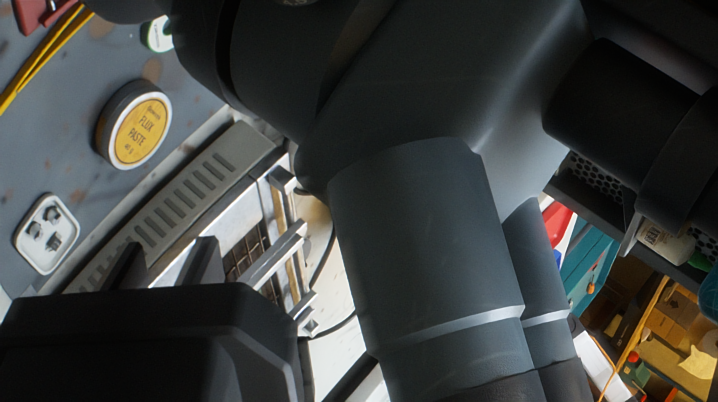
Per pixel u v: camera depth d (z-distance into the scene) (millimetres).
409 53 171
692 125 187
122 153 457
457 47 170
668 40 187
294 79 183
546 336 229
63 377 179
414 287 161
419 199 162
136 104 442
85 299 204
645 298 5368
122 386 181
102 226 507
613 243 2776
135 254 258
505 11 169
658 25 186
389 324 162
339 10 172
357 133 172
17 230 405
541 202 1584
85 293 207
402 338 162
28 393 171
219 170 562
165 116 480
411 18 171
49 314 196
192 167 557
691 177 188
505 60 170
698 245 1002
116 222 521
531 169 220
